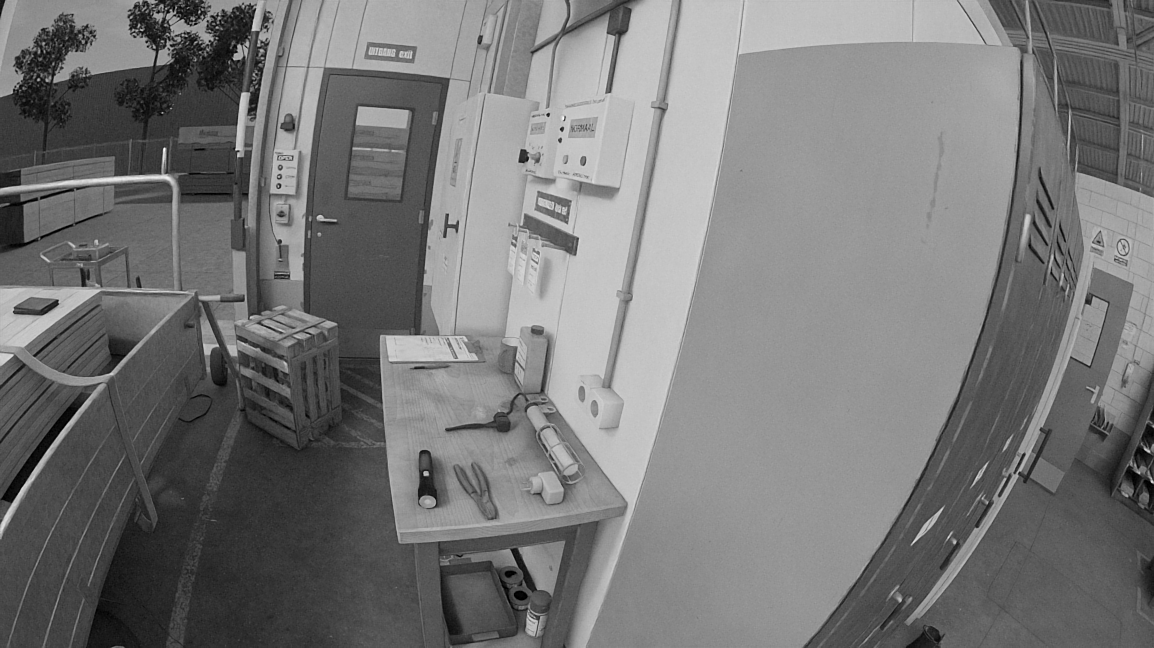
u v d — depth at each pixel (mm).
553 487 888
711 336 735
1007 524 2012
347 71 2512
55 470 427
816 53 512
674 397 818
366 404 2671
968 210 345
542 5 1584
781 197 598
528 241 1570
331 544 1561
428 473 858
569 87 1296
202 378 1473
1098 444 2634
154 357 1018
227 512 1487
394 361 1368
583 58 1211
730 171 693
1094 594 1057
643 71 923
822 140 524
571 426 1215
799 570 520
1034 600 1265
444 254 1877
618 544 967
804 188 559
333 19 2329
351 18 2380
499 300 1727
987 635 1168
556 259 1338
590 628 1069
